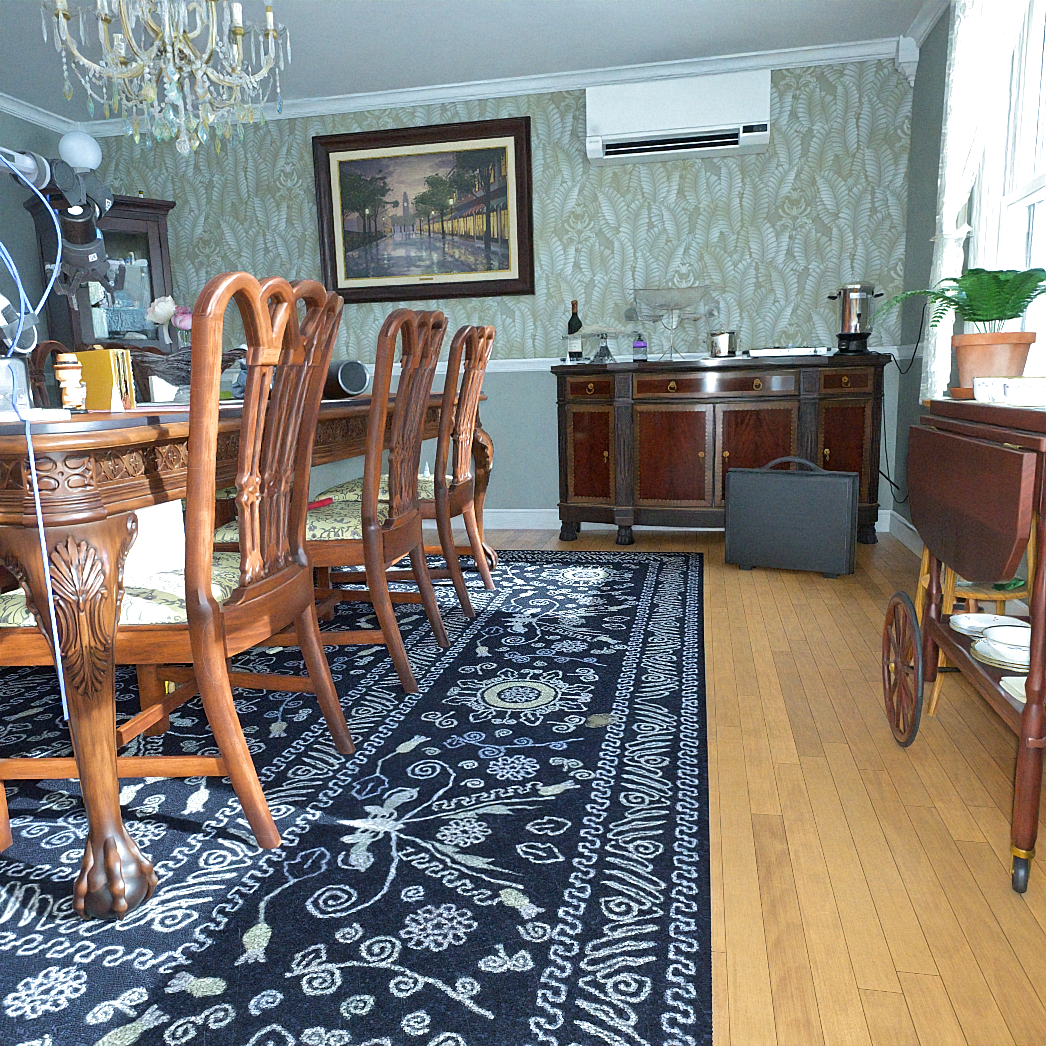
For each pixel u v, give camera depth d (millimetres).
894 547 3862
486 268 4395
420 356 2180
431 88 4234
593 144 3985
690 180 4132
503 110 4250
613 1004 1097
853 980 1134
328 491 2880
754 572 3460
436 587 3344
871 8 3476
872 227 4007
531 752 1843
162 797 1689
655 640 2595
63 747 1941
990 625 1731
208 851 1487
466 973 1162
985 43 2476
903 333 4018
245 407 1446
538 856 1441
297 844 1501
